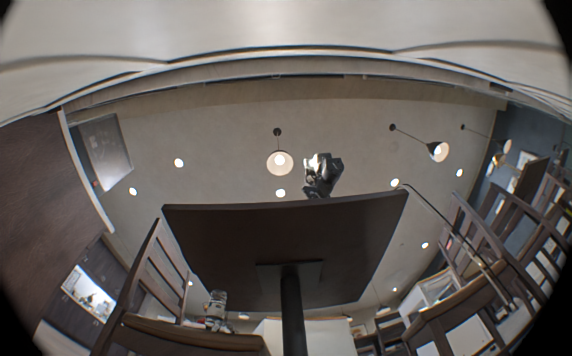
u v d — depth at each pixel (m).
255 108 2.335
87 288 2.412
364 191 2.939
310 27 0.183
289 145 2.560
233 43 0.244
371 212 0.485
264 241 0.518
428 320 0.312
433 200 3.153
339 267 0.597
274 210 0.467
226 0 0.102
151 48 0.183
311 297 0.699
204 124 2.398
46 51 0.067
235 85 1.937
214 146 2.535
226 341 0.277
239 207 0.469
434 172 2.852
